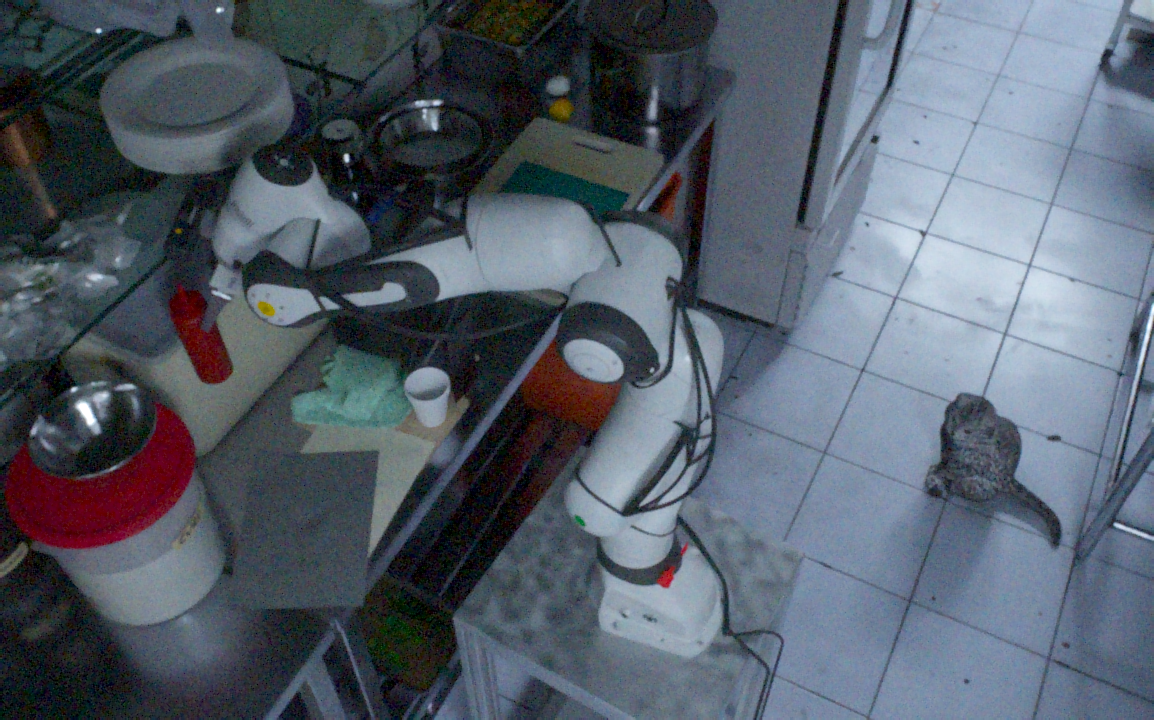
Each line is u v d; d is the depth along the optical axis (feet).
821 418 9.937
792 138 8.918
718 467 9.574
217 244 4.504
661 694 5.274
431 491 5.975
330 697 5.886
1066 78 13.475
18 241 4.555
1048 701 8.158
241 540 5.750
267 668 5.278
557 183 7.584
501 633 5.486
